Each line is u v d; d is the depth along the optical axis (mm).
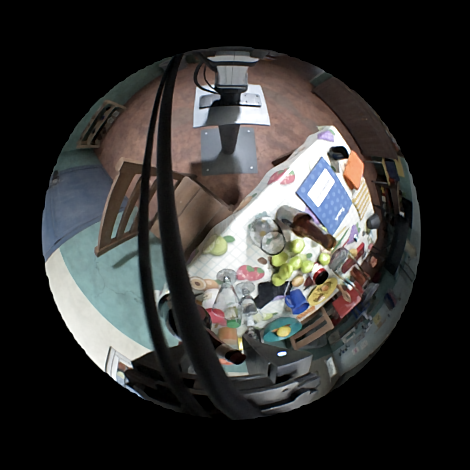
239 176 1056
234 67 50
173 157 968
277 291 493
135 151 891
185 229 730
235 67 50
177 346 56
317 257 459
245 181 1072
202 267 453
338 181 345
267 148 966
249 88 231
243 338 90
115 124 647
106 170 901
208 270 458
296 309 473
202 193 667
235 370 484
